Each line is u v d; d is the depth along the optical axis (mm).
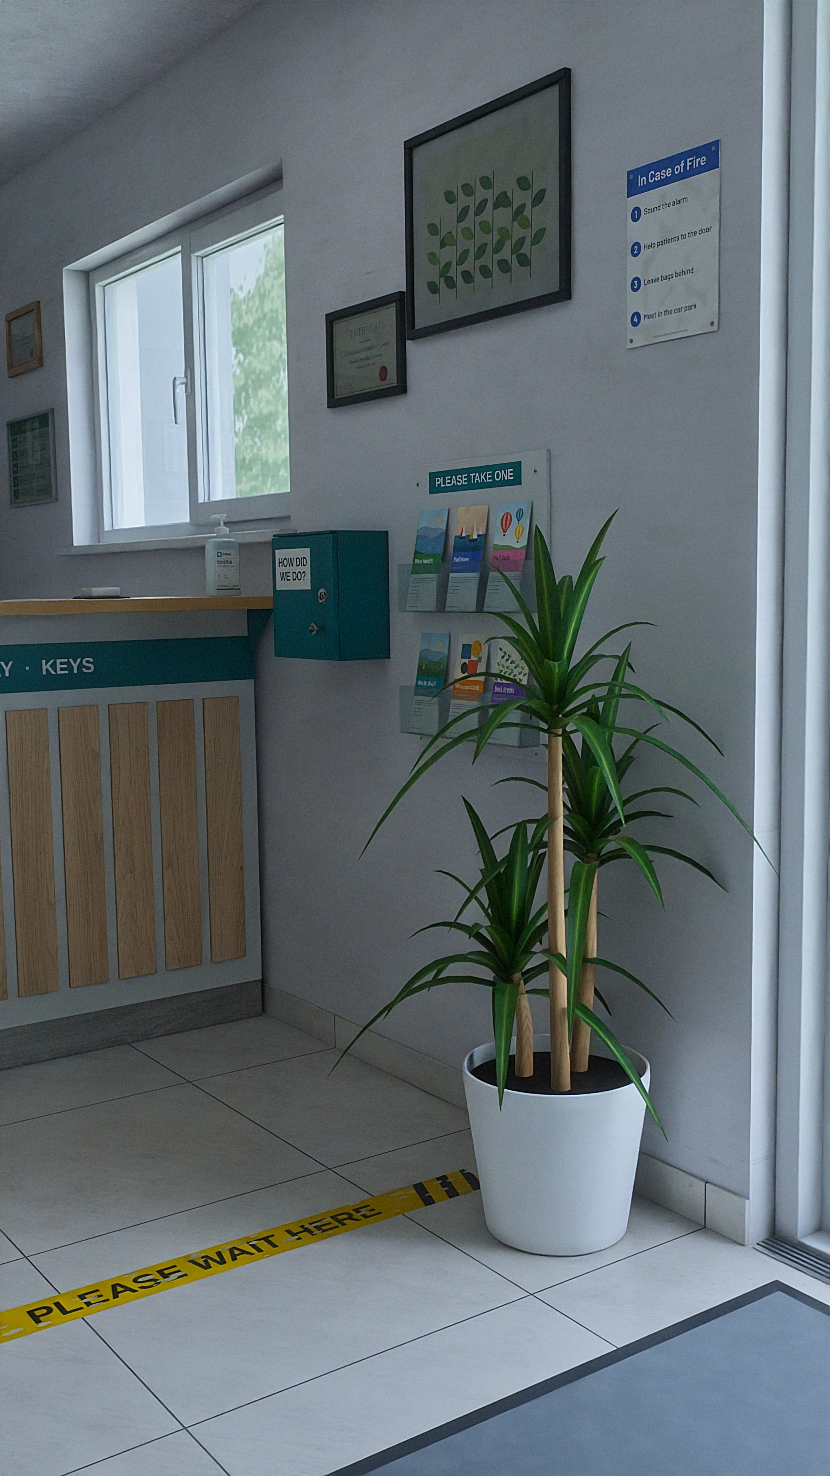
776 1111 2388
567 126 2519
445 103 2814
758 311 2211
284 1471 1787
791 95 2202
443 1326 2131
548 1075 2431
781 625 2296
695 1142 2461
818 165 2181
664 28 2327
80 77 3827
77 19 3437
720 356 2281
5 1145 2852
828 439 2246
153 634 3418
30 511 4851
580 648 2609
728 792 2338
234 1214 2522
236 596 3391
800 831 2296
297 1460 1810
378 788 3200
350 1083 3177
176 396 3919
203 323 3923
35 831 3279
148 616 3407
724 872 2358
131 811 3412
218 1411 1920
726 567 2304
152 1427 1886
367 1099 3076
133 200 4008
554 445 2625
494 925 2337
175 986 3530
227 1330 2129
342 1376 2000
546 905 2379
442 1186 2625
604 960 2420
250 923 3638
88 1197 2602
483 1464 1786
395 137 2960
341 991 3399
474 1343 2082
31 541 4865
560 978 2328
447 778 2980
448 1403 1930
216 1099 3090
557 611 2235
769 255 2209
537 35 2579
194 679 3485
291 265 3337
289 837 3550
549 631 2248
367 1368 2020
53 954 3328
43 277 4598
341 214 3148
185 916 3519
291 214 3320
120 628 3369
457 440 2865
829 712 2302
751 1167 2363
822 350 2220
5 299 4895
